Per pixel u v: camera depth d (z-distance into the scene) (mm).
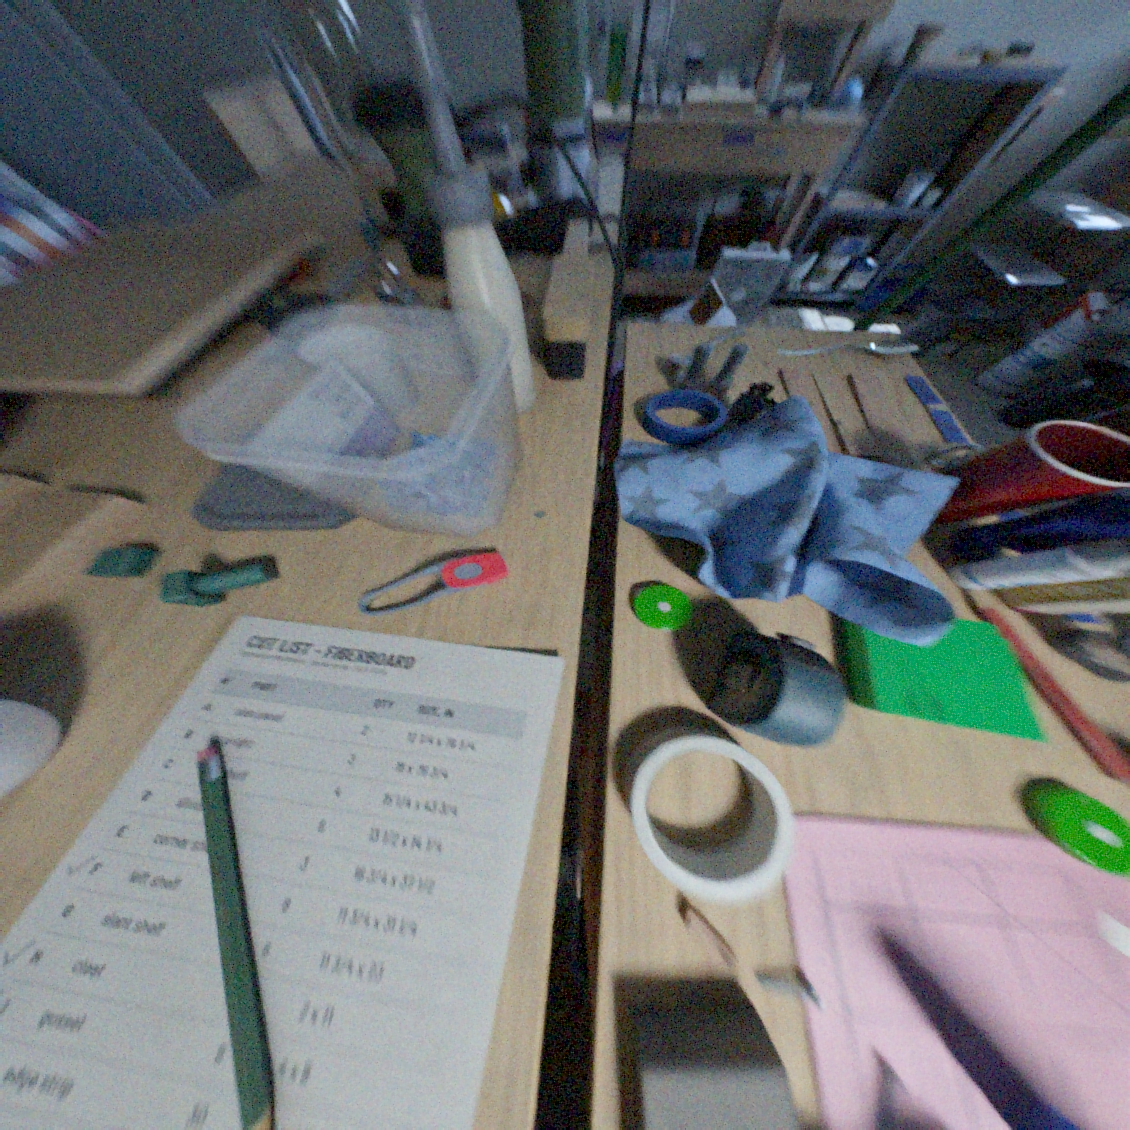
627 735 204
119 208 1791
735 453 242
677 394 341
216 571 199
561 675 164
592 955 187
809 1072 141
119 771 148
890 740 203
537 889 129
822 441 229
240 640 177
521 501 226
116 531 210
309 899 127
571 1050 580
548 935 123
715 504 269
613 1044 145
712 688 218
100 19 1264
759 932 162
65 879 130
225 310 301
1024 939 159
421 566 201
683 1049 134
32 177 1681
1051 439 225
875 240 1778
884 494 263
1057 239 1612
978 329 1790
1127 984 152
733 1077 127
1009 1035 144
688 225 1560
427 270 387
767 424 271
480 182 140
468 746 153
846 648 228
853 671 218
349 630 180
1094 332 1245
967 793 190
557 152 367
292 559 203
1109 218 1348
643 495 281
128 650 175
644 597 239
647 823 166
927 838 178
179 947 121
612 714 210
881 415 350
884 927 161
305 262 385
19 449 251
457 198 141
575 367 283
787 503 219
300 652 174
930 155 1462
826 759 198
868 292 1825
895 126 1388
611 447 510
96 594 191
